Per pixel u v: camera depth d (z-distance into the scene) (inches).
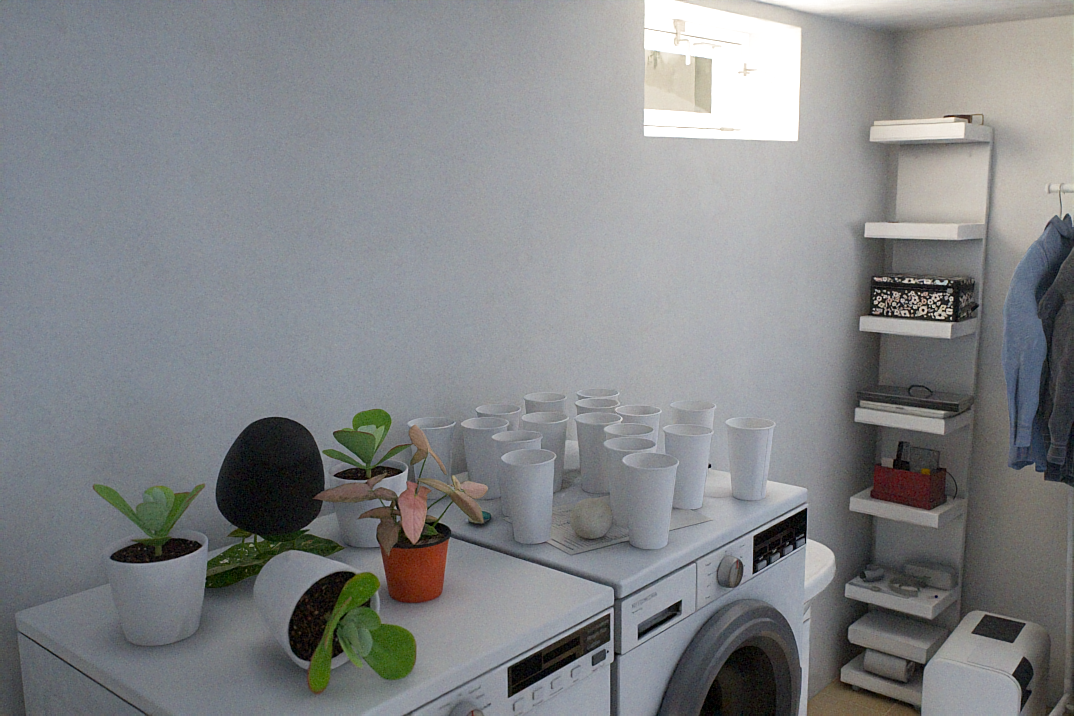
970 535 140.97
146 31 60.17
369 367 75.53
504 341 86.30
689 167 104.58
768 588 73.04
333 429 73.61
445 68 78.14
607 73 92.99
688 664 64.15
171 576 50.72
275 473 53.86
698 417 77.96
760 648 71.23
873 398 135.76
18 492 57.36
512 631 52.77
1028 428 112.98
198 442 65.53
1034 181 129.52
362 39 71.99
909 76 137.96
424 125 77.14
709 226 108.58
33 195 56.32
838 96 128.01
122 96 59.49
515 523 65.40
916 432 141.27
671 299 104.59
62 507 59.32
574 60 89.36
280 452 54.47
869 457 147.01
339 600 47.59
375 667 47.81
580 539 65.82
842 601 145.04
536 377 89.90
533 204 87.27
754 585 71.39
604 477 75.17
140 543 54.25
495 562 62.24
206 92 63.45
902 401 133.41
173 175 62.38
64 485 59.28
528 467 63.78
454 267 81.02
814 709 137.30
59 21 56.41
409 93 75.72
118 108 59.39
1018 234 131.62
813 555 100.67
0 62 54.35
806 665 106.35
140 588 50.42
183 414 64.53
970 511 140.52
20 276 56.24
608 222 95.37
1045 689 129.93
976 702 119.54
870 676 139.54
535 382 89.86
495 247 84.30
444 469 57.05
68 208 57.82
